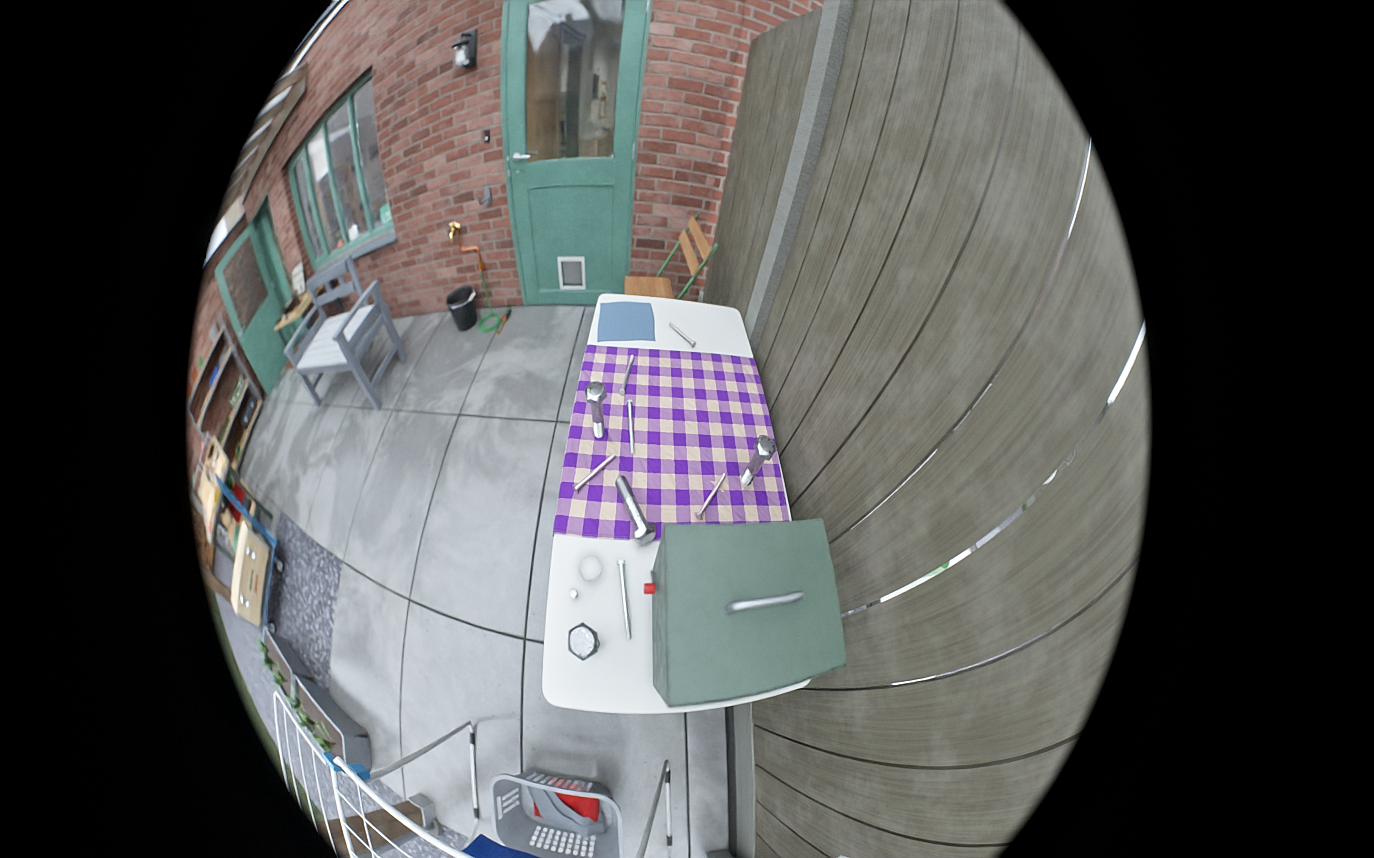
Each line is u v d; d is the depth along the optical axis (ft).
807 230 2.192
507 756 2.219
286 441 3.028
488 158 4.132
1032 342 0.413
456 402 5.064
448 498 4.020
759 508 2.190
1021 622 0.329
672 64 3.337
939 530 0.927
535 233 5.657
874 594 1.317
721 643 0.981
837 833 0.741
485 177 4.420
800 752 1.553
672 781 2.443
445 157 3.753
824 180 1.816
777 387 2.899
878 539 1.370
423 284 5.843
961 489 0.822
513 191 4.822
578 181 4.943
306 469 3.079
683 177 5.043
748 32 2.730
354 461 3.756
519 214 5.234
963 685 0.517
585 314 6.986
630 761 2.557
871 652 1.214
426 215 4.543
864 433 1.590
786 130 2.288
